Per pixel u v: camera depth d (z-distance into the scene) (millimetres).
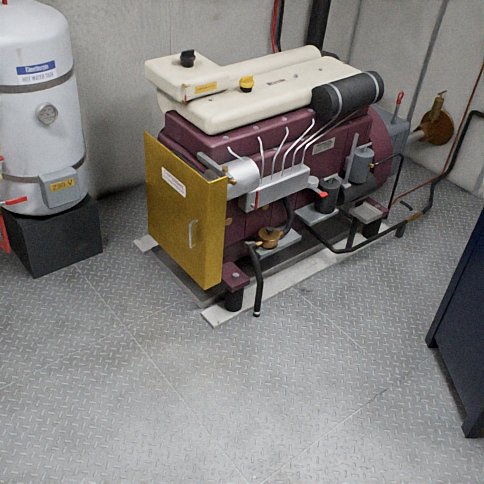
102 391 2088
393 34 3340
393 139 2792
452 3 2995
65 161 2241
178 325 2360
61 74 2047
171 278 2576
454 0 2981
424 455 1984
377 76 2328
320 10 3081
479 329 1958
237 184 2030
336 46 3523
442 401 2163
